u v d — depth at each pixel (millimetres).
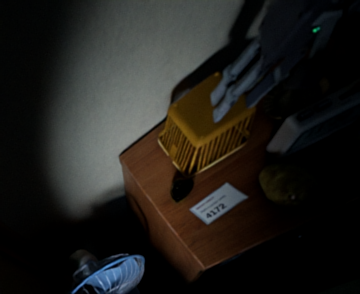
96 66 460
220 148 514
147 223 729
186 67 549
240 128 490
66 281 1318
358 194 447
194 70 564
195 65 556
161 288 1160
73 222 838
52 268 1080
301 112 445
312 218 458
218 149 550
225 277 1062
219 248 491
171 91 577
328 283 1024
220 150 519
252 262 1046
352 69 506
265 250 774
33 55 408
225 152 542
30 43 396
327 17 302
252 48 363
